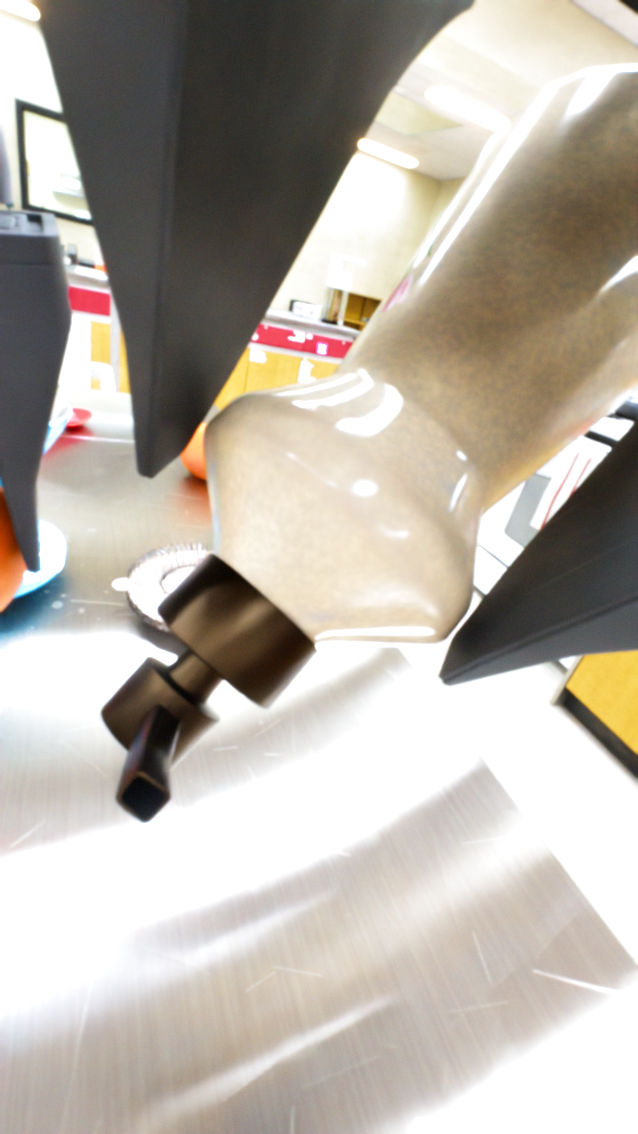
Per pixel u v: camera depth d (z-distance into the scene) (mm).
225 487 89
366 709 261
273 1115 127
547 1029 155
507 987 163
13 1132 116
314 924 167
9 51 4633
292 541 81
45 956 145
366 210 6456
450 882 190
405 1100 134
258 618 87
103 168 55
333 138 79
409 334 94
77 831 177
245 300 84
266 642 87
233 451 84
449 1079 140
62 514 373
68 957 146
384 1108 132
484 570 2263
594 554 75
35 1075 124
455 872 193
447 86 3911
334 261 3325
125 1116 122
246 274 79
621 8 2596
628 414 1922
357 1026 146
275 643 88
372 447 77
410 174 6425
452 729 261
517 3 2554
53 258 101
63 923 153
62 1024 133
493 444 93
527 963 171
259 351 3333
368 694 271
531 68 2733
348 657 296
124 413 629
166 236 58
